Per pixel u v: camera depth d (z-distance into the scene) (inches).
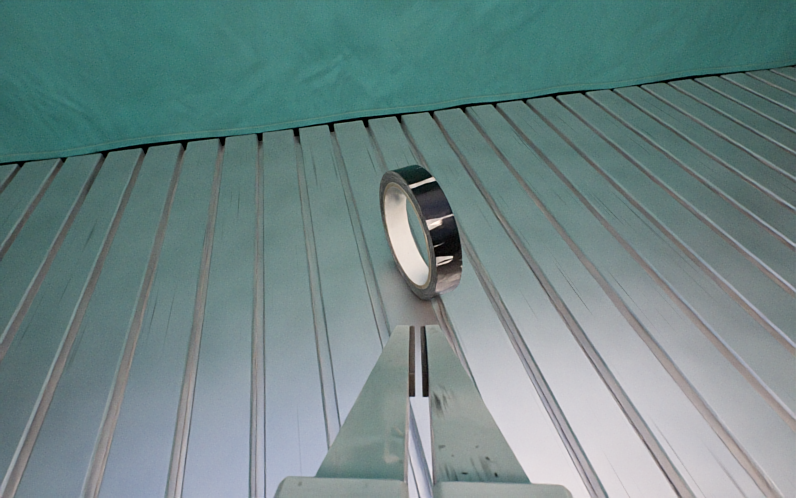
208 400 10.97
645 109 22.60
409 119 22.25
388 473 2.93
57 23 16.42
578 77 23.87
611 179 18.04
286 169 18.95
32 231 16.12
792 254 14.43
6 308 13.36
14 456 10.04
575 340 12.08
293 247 15.18
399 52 20.31
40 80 17.55
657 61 24.10
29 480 9.63
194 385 11.34
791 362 11.44
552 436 10.13
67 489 9.48
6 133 18.86
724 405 10.60
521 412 10.57
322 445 10.08
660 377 11.19
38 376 11.57
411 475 9.55
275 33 18.31
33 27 16.27
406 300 13.28
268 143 20.69
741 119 21.55
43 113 18.47
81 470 9.77
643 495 9.17
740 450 9.91
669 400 10.72
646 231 15.44
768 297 13.09
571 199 16.93
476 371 11.43
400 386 4.15
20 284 14.11
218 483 9.51
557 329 12.37
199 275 14.32
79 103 18.68
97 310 13.23
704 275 13.81
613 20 21.63
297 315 12.93
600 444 9.97
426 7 19.00
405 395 3.98
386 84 21.42
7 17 15.79
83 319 12.98
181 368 11.67
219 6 17.01
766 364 11.41
